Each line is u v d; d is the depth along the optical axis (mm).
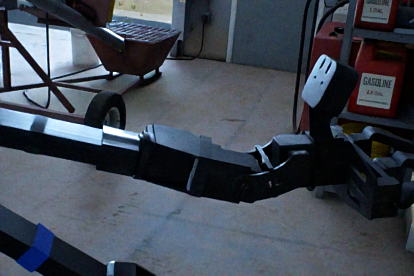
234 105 4445
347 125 3046
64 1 4037
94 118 3005
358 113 2776
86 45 5181
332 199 2955
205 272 2227
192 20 5890
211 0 5755
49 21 4065
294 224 2662
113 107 3171
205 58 6006
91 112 3019
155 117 4007
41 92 4366
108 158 482
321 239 2547
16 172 2962
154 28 5127
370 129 570
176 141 513
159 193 2860
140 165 488
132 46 4557
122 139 494
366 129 575
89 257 562
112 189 2861
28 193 2747
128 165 487
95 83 4735
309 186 530
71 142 474
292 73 5674
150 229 2511
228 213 2714
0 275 2103
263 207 2804
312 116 515
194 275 2202
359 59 2697
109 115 3276
